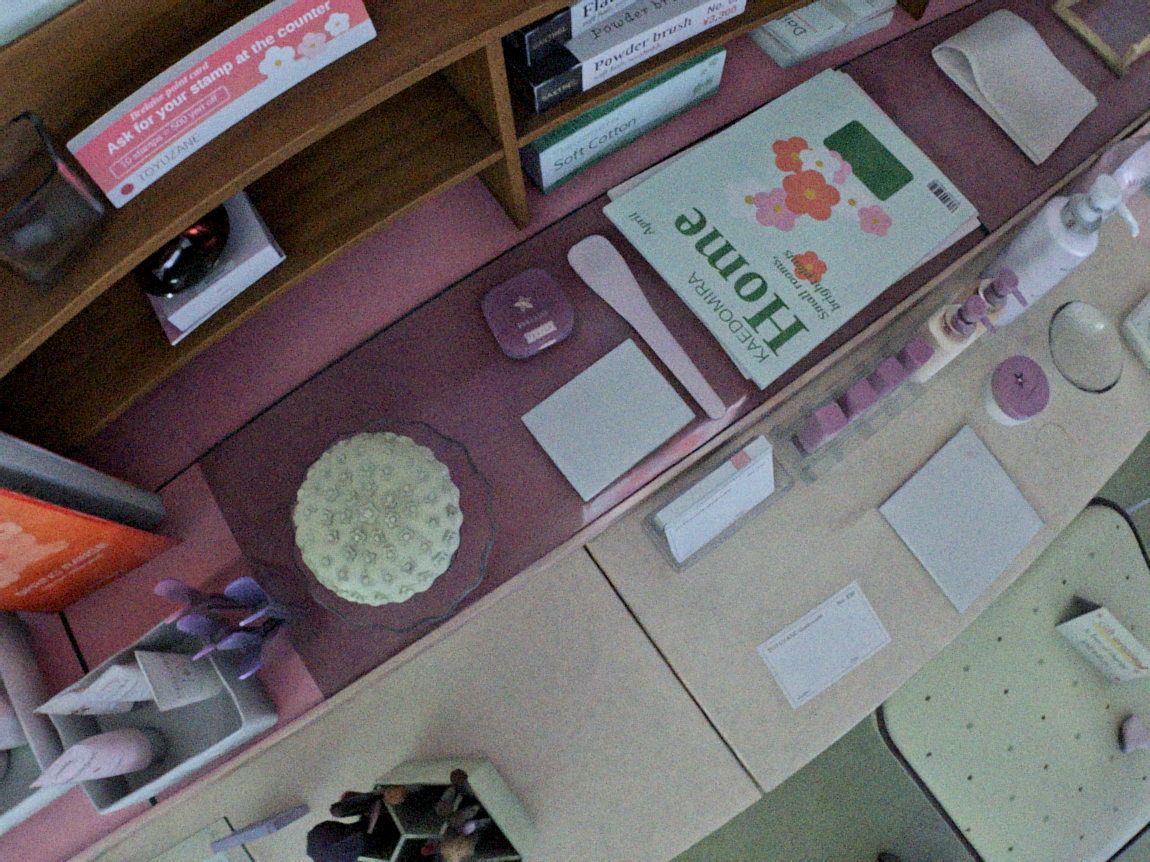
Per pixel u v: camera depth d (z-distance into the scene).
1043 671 0.766
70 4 0.316
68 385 0.429
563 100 0.479
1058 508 0.541
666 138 0.601
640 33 0.462
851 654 0.514
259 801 0.483
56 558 0.408
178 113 0.325
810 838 1.120
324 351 0.551
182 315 0.422
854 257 0.546
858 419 0.562
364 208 0.460
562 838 0.480
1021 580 0.803
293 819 0.452
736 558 0.535
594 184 0.589
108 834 0.446
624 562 0.534
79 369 0.432
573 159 0.565
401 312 0.559
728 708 0.505
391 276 0.568
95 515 0.435
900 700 0.771
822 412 0.483
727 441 0.540
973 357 0.576
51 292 0.326
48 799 0.412
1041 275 0.492
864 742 1.165
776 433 0.559
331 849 0.332
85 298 0.329
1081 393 0.568
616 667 0.514
